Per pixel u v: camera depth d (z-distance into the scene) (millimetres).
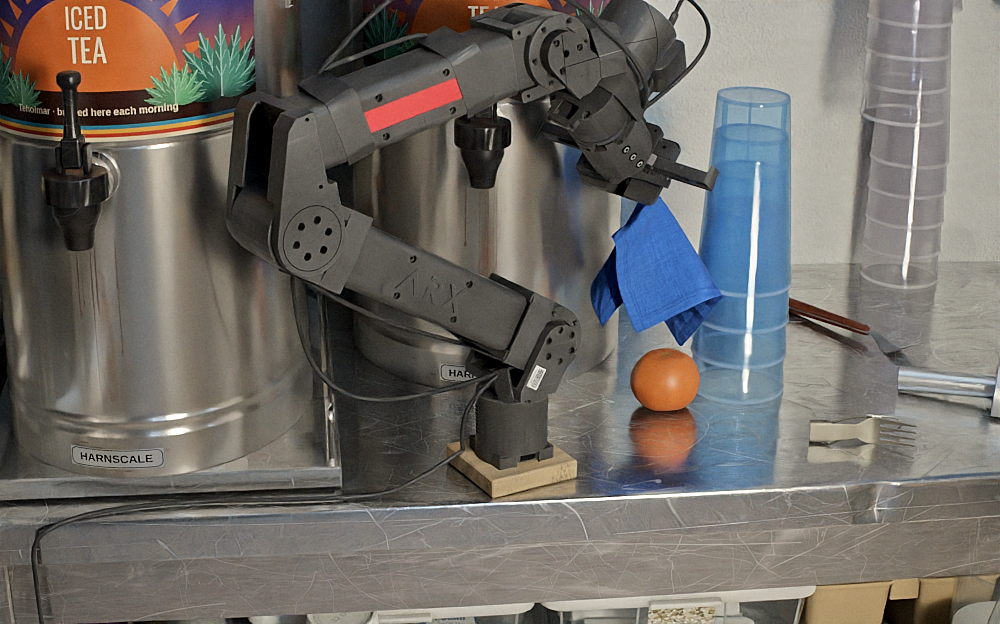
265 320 1390
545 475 1407
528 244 1544
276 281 1395
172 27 1233
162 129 1260
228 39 1269
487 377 1380
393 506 1375
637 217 1499
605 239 1617
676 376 1527
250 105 1204
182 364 1340
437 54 1245
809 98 1883
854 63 1872
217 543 1365
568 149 1529
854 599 1806
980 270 1947
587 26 1306
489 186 1454
